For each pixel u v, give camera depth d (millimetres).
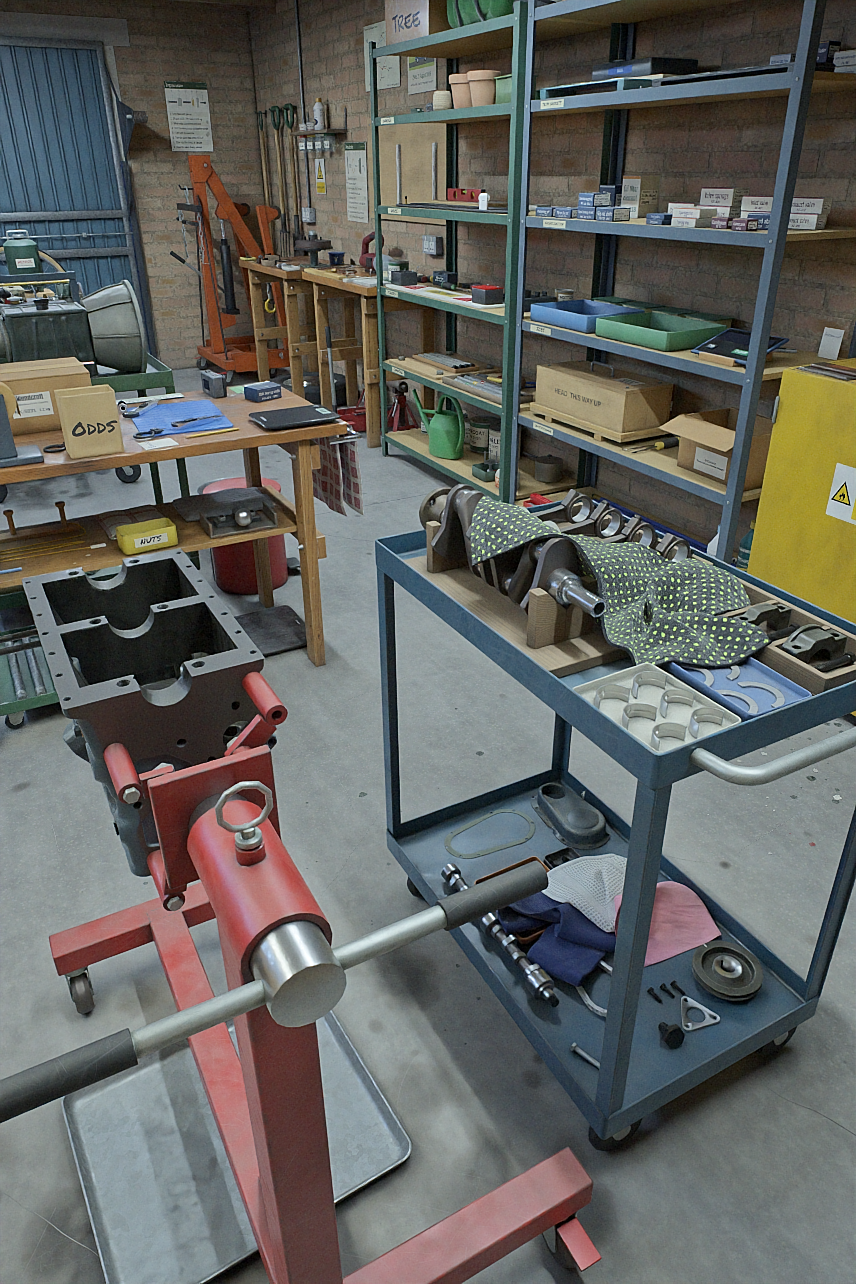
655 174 3163
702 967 1502
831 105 2521
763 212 2555
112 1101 1469
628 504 3685
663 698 1092
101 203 6095
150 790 750
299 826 2082
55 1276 1240
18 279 3816
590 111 3318
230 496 2779
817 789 2190
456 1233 1142
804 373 2288
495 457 4225
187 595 1083
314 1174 867
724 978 1477
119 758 804
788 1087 1485
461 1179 1354
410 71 4412
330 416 2409
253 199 6569
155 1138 1412
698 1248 1265
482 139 4028
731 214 2655
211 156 6314
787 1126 1425
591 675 1169
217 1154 1388
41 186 5888
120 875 1942
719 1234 1282
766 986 1498
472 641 1265
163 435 2318
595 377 3204
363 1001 1644
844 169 2531
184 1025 599
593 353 3692
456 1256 1118
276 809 825
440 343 4796
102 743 820
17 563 2357
